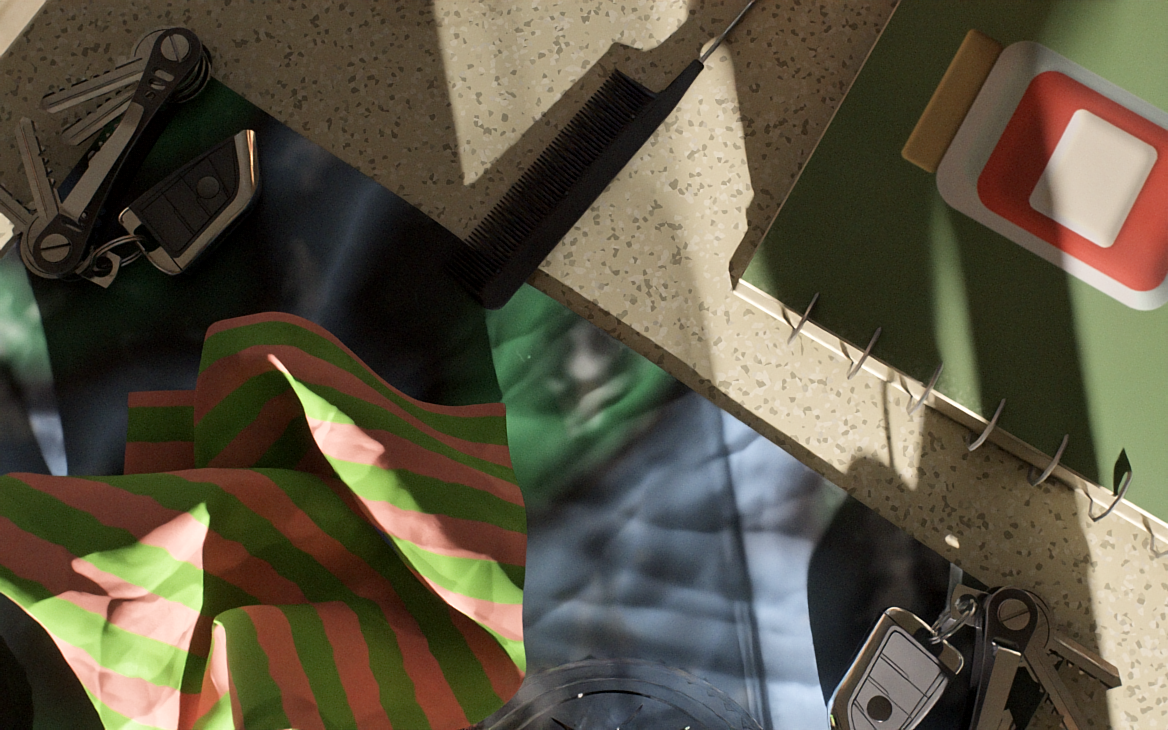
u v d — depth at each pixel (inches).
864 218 16.73
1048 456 16.16
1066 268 16.66
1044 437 16.20
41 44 17.88
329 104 17.81
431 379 16.98
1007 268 16.64
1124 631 16.62
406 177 17.63
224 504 14.87
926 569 16.66
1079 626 16.62
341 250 17.31
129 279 17.18
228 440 15.62
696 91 17.99
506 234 17.30
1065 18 17.38
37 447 16.71
